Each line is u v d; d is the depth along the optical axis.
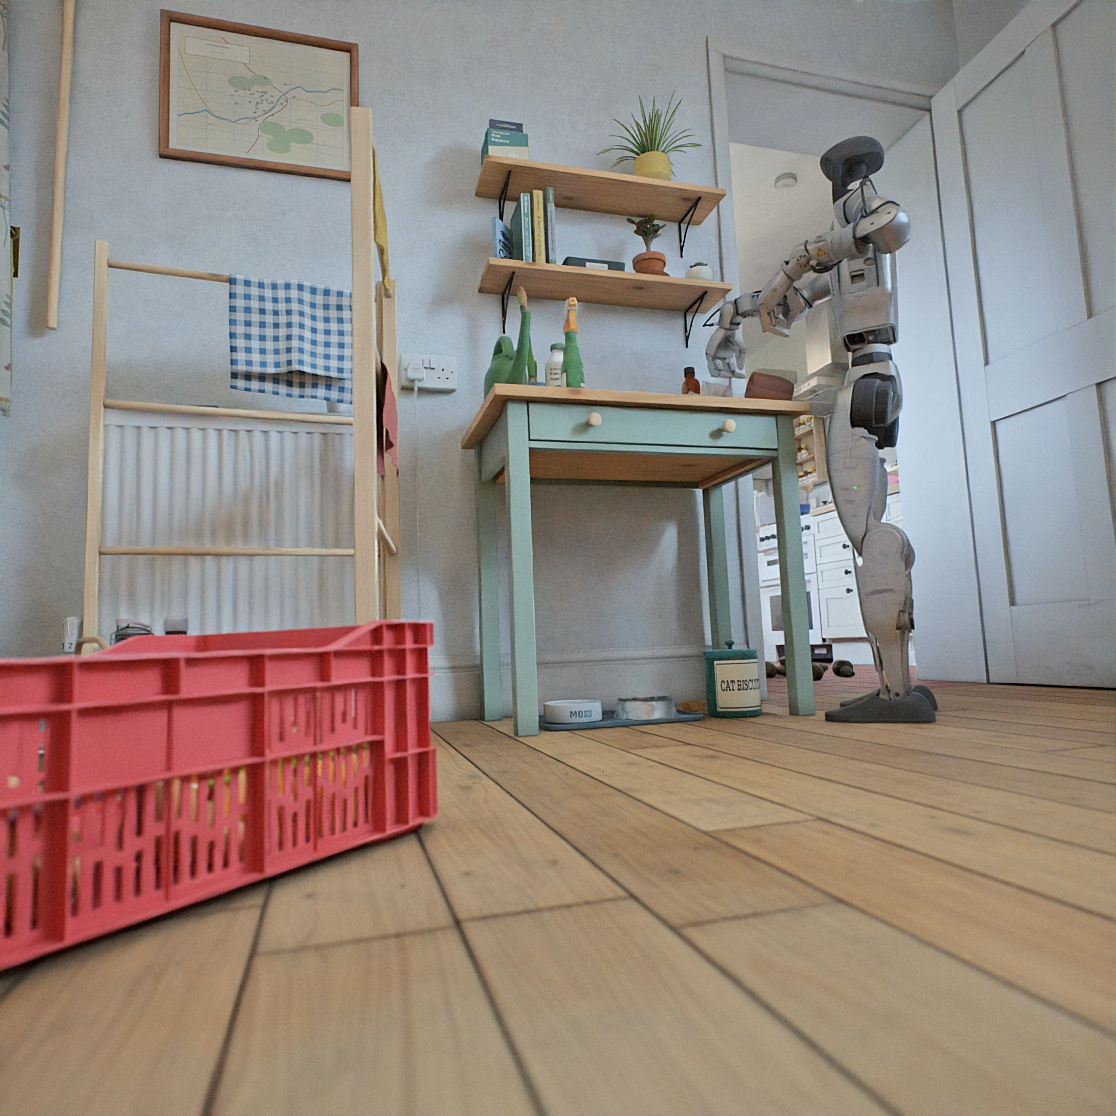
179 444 1.706
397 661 0.756
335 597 1.760
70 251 1.799
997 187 2.360
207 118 1.916
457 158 2.102
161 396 1.817
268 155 1.951
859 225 1.484
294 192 1.965
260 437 1.758
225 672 0.587
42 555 1.707
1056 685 2.246
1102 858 0.591
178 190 1.884
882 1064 0.323
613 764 1.130
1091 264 2.059
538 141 2.178
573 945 0.462
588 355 2.142
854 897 0.527
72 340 1.777
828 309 4.943
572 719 1.656
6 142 1.698
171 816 0.536
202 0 1.958
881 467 1.761
